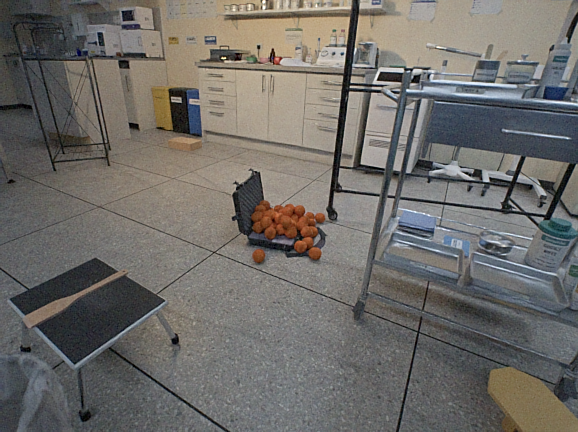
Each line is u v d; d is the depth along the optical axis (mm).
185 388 948
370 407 912
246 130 3330
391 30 2788
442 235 1316
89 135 3329
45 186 2343
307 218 1779
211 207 2104
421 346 1118
